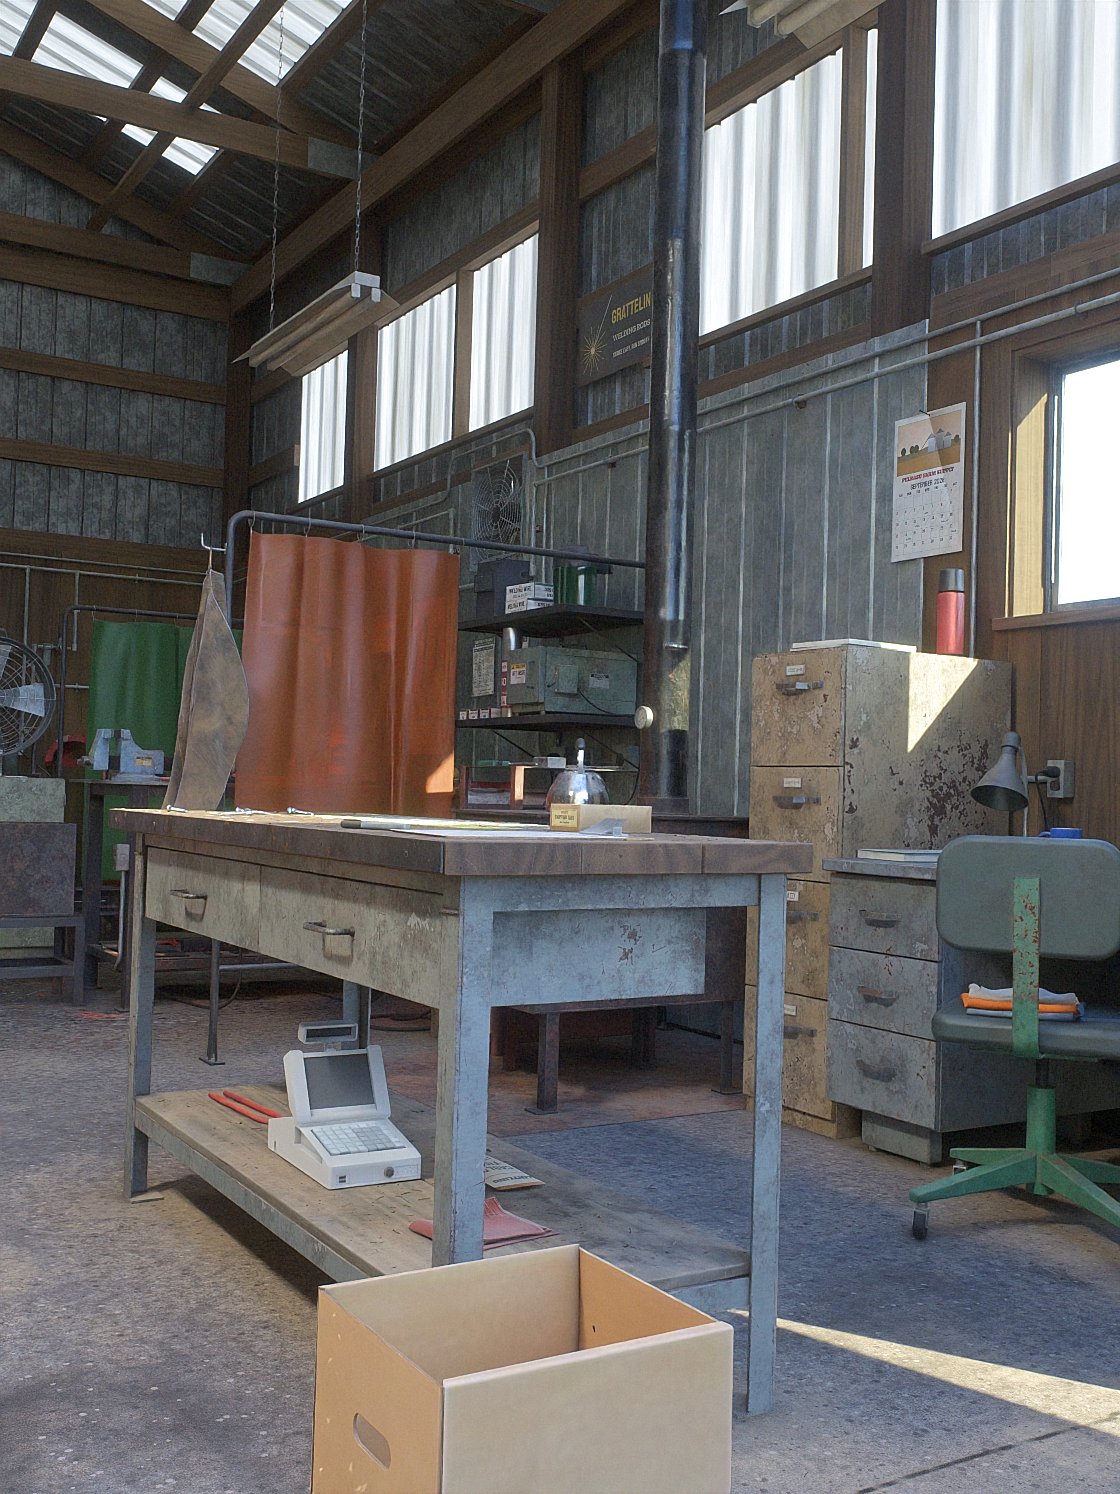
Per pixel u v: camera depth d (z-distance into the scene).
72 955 7.170
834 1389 2.233
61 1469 1.904
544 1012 4.065
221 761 4.632
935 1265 2.843
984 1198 3.335
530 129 7.274
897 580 4.697
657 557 4.551
